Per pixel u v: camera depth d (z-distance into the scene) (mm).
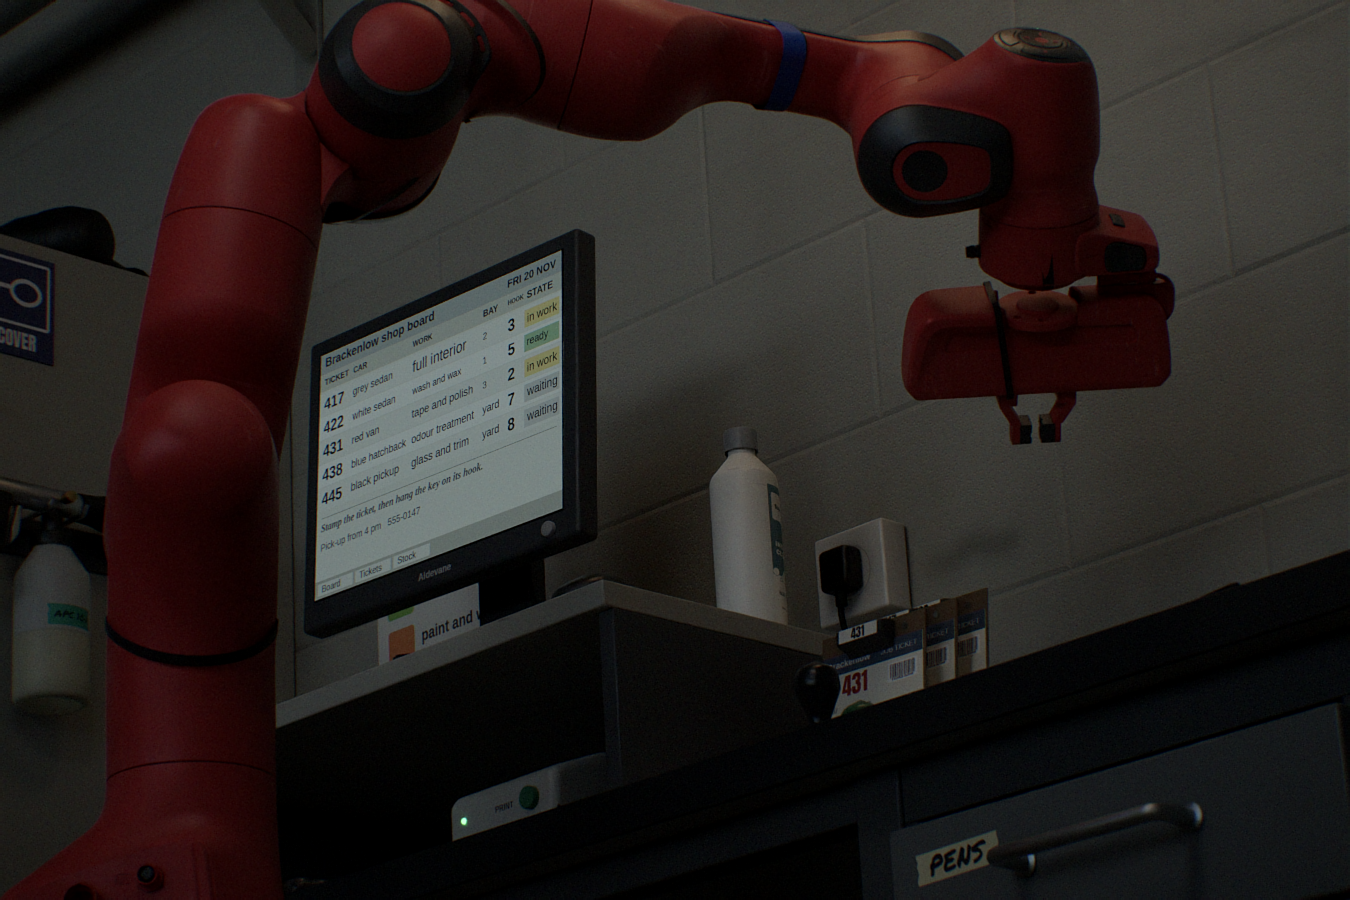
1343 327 2776
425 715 2959
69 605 3410
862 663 2720
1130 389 2929
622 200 3473
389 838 3299
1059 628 2930
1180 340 2900
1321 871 1942
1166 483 2878
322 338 3802
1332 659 1992
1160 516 2875
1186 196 2928
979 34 3150
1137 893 2035
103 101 4246
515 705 2945
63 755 3456
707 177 3387
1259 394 2825
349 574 3115
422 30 2307
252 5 4045
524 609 2763
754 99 2537
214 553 2171
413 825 3316
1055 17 3085
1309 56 2860
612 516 3383
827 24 3305
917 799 2207
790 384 3237
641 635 2713
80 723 3483
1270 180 2863
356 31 2305
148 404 2169
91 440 3601
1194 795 2020
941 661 2712
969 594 2768
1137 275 2529
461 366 3086
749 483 2954
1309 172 2834
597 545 3390
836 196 3245
